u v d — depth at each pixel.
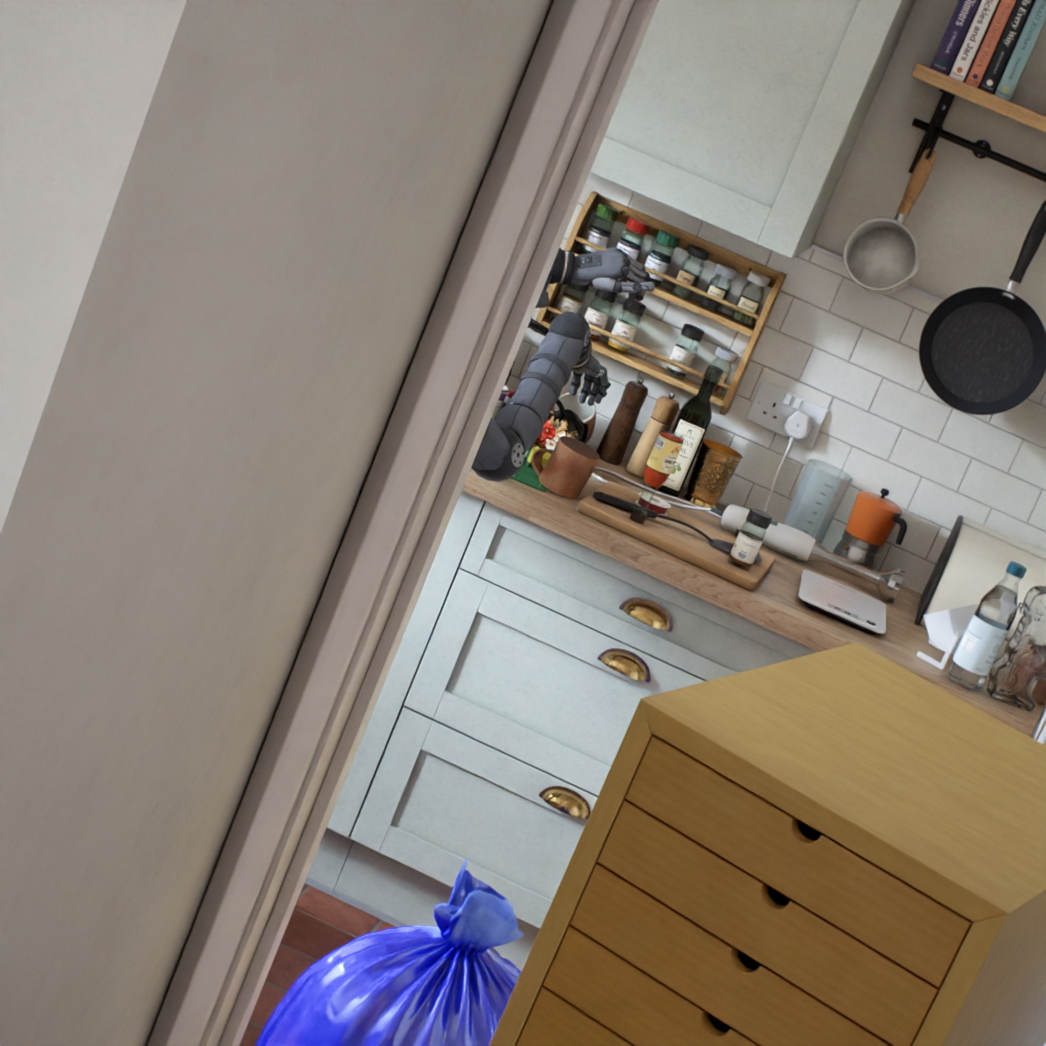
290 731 1.850
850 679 2.172
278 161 1.245
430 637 4.299
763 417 4.646
